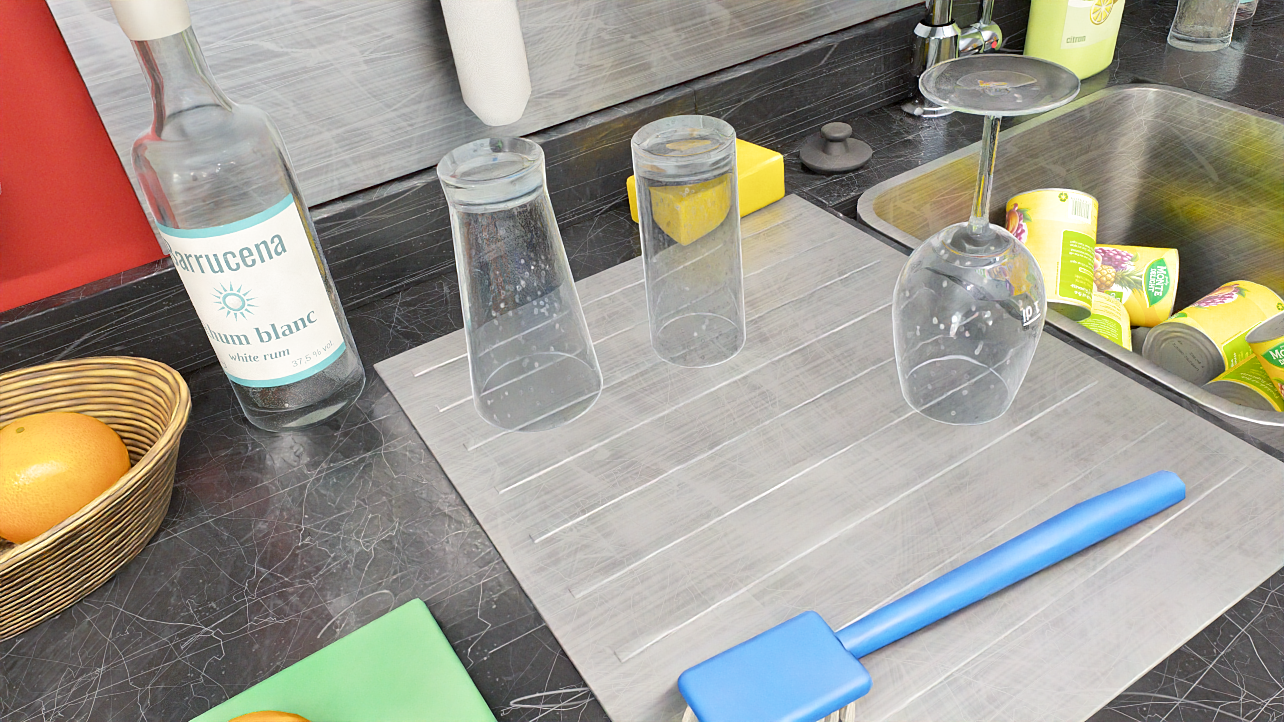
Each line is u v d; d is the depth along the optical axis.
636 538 0.497
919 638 0.432
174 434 0.506
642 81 0.765
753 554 0.481
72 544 0.470
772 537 0.489
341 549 0.516
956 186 0.819
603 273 0.710
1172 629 0.423
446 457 0.563
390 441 0.584
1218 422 0.527
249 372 0.569
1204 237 0.892
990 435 0.529
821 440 0.542
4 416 0.568
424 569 0.499
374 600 0.485
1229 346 0.814
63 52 0.569
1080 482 0.498
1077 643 0.422
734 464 0.534
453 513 0.529
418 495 0.544
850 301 0.649
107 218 0.626
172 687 0.455
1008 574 0.422
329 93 0.639
